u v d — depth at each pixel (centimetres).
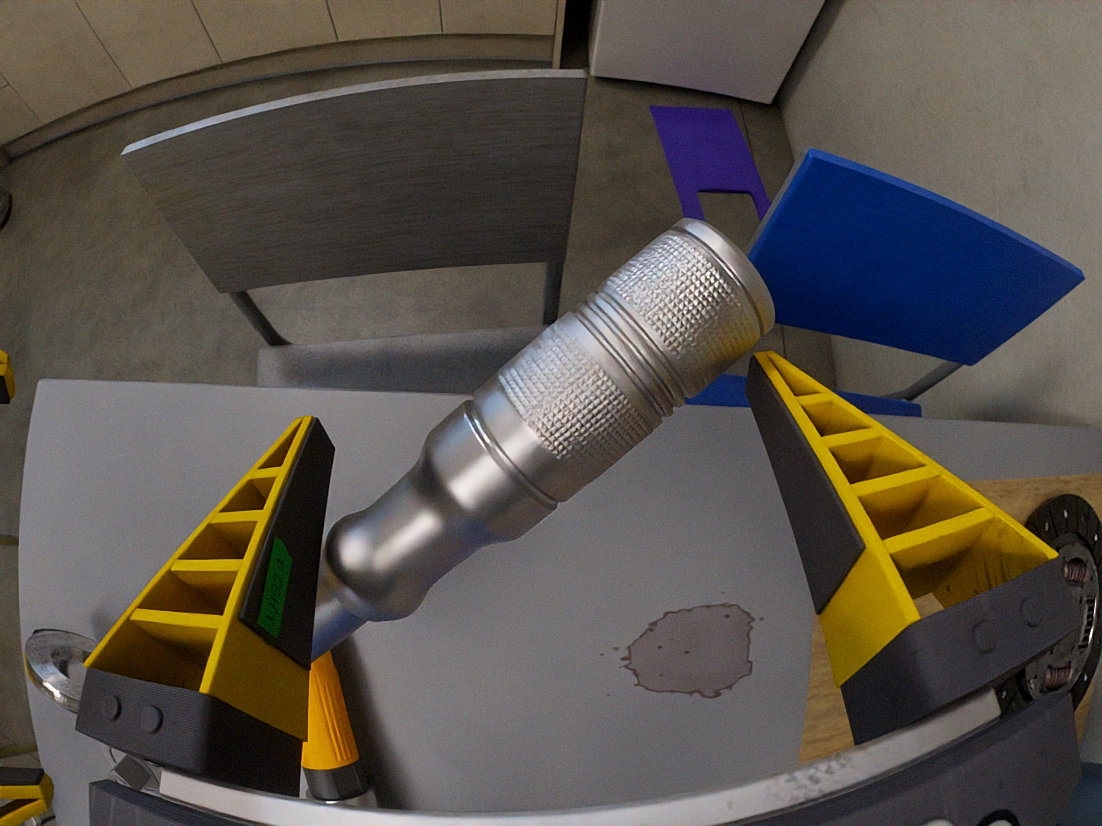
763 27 104.1
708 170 127.4
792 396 8.9
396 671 31.7
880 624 5.8
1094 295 41.1
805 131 123.7
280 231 45.6
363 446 35.1
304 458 9.7
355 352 65.5
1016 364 58.5
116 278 114.2
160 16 90.4
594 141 129.1
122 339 110.1
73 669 28.7
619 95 134.1
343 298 115.2
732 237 124.2
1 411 102.4
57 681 20.6
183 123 127.9
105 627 30.1
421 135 37.8
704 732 31.5
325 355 65.2
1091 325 42.2
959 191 68.2
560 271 58.8
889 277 44.3
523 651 32.5
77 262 115.0
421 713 31.1
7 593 89.8
